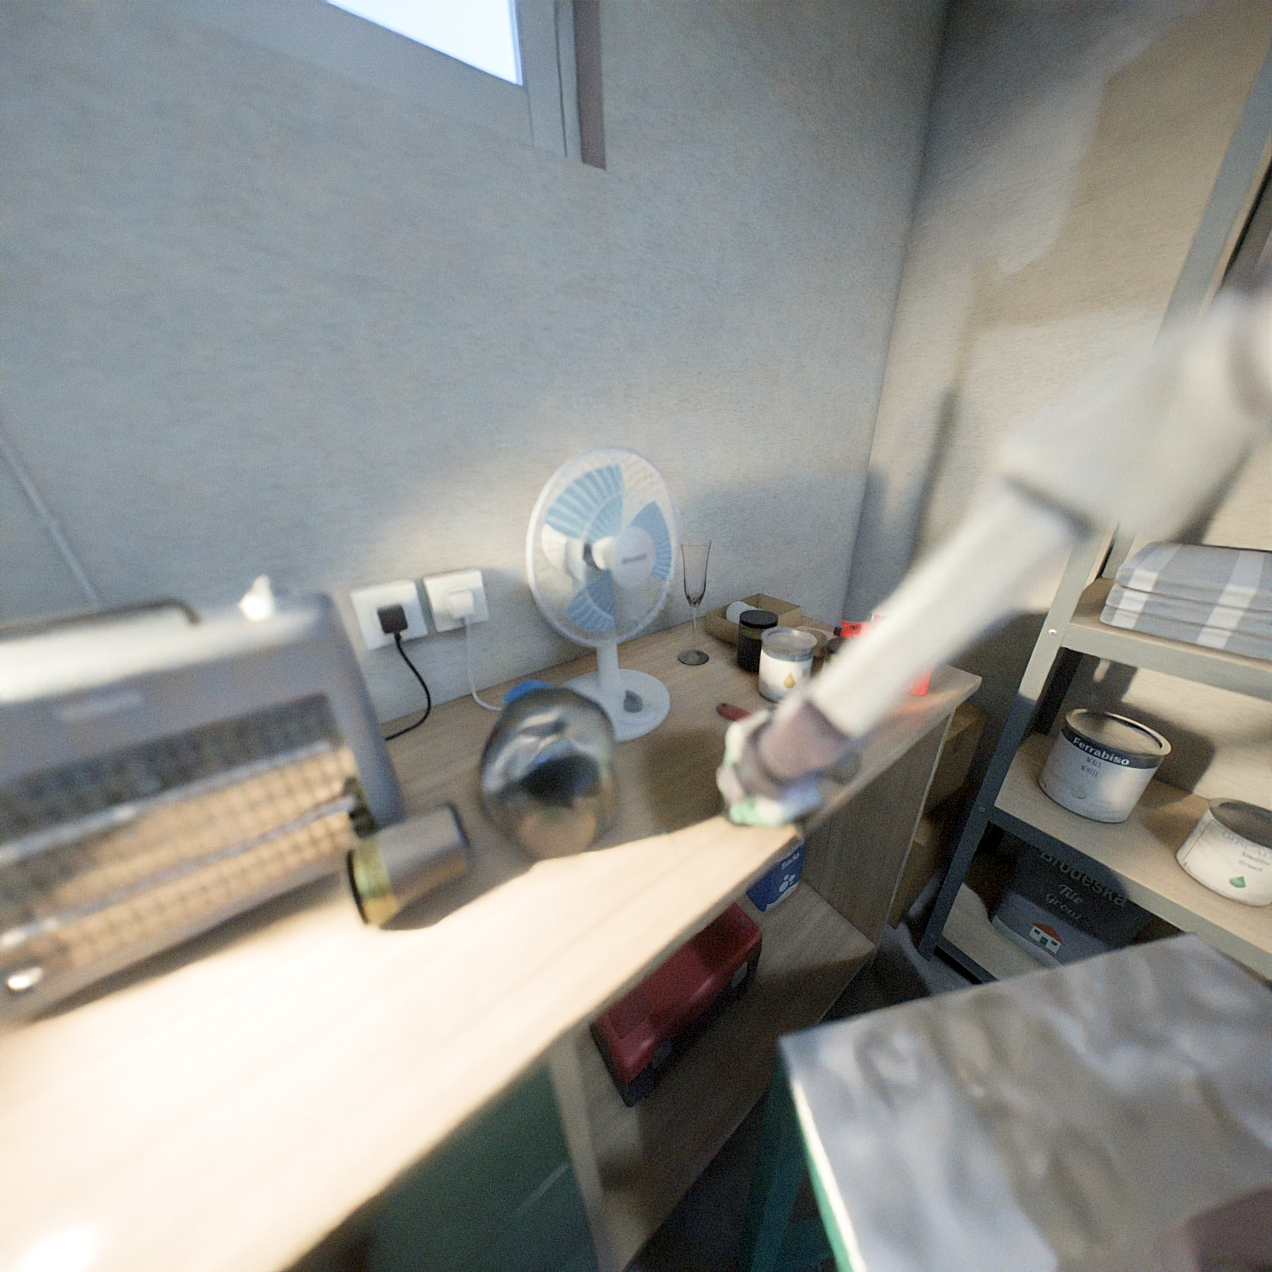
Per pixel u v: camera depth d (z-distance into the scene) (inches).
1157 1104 14.85
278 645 13.95
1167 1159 13.73
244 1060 12.49
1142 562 28.51
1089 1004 17.47
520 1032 12.92
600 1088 34.34
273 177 18.15
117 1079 12.19
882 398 49.42
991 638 46.55
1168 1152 13.86
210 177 17.21
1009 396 40.40
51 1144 11.07
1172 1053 16.04
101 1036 13.10
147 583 19.69
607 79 24.11
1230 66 27.66
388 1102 11.61
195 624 14.16
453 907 16.48
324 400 21.31
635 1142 31.65
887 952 46.57
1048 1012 17.27
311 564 23.05
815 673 31.97
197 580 20.63
